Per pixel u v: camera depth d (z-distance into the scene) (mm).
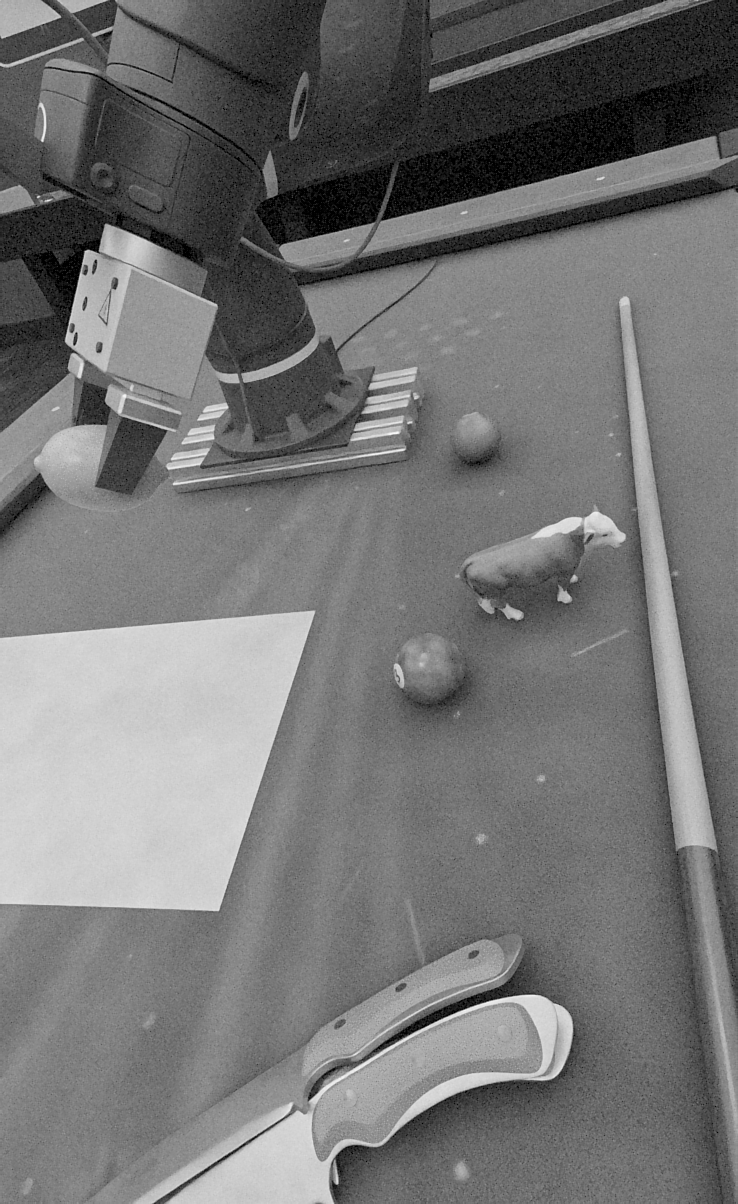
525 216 1252
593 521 548
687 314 916
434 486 791
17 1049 455
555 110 2465
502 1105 364
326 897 468
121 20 344
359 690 594
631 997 382
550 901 428
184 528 875
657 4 2640
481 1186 345
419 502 776
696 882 394
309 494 853
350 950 439
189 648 698
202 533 854
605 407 811
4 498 980
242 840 518
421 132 2604
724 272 971
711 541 610
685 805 427
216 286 737
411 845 478
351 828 500
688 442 720
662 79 2344
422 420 910
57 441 415
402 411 871
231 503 889
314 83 454
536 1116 357
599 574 618
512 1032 356
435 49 3058
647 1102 350
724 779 454
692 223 1122
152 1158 380
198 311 386
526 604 615
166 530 883
